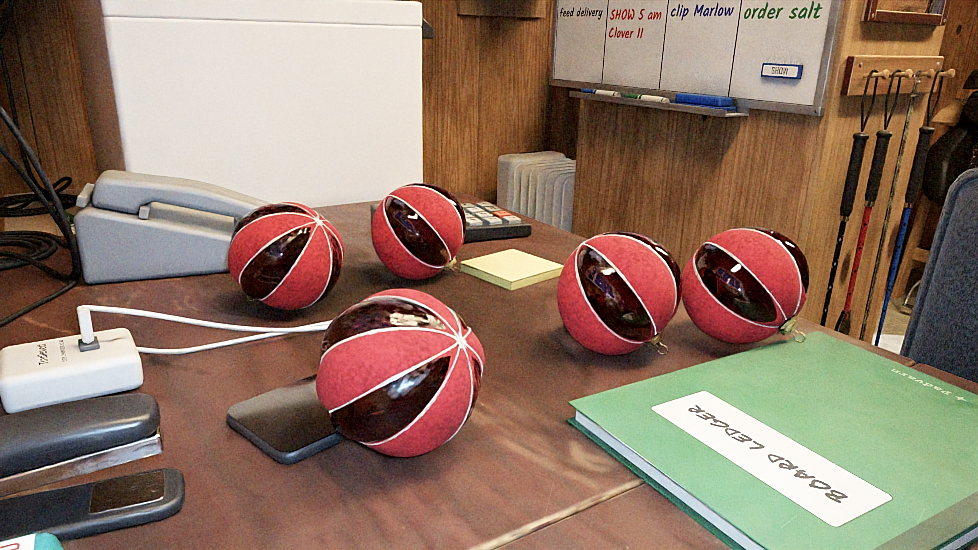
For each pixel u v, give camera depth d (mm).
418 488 377
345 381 358
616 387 491
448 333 376
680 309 637
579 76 1751
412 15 979
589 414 427
